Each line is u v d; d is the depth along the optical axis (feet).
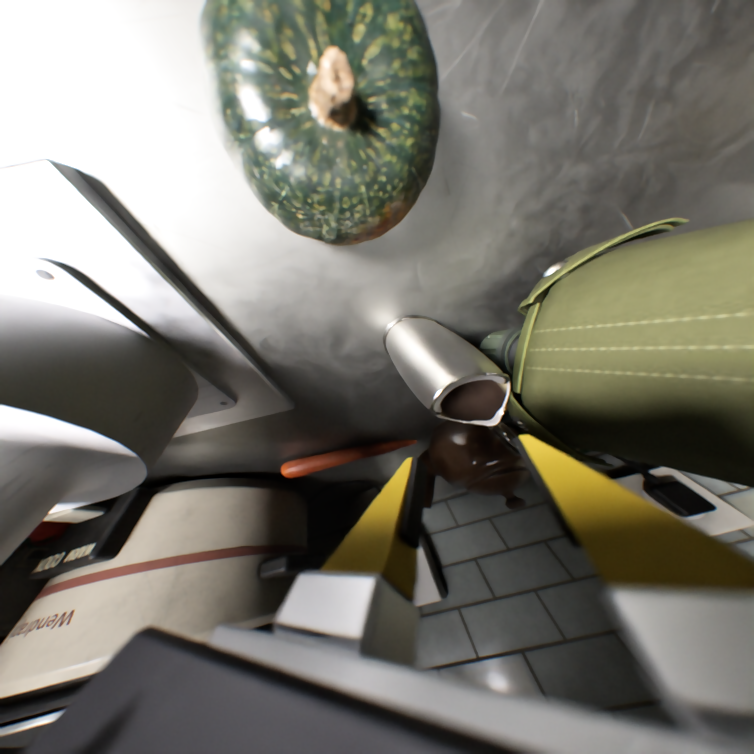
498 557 1.033
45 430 0.260
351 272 0.436
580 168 0.382
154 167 0.292
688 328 0.277
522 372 0.461
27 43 0.219
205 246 0.363
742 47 0.313
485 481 0.740
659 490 0.883
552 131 0.340
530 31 0.270
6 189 0.263
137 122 0.265
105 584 0.576
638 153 0.382
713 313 0.263
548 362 0.411
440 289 0.500
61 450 0.284
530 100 0.312
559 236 0.462
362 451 0.928
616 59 0.299
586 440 0.403
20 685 0.455
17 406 0.234
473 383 0.549
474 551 1.078
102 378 0.312
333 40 0.174
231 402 0.571
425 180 0.271
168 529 0.685
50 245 0.305
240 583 0.645
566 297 0.399
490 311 0.572
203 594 0.594
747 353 0.243
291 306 0.464
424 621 0.963
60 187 0.269
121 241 0.316
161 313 0.396
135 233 0.336
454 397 0.557
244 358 0.501
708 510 0.806
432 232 0.412
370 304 0.494
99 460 0.319
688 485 0.917
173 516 0.716
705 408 0.270
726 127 0.379
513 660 0.816
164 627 0.529
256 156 0.214
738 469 0.268
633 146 0.374
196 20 0.227
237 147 0.219
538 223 0.435
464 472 0.762
